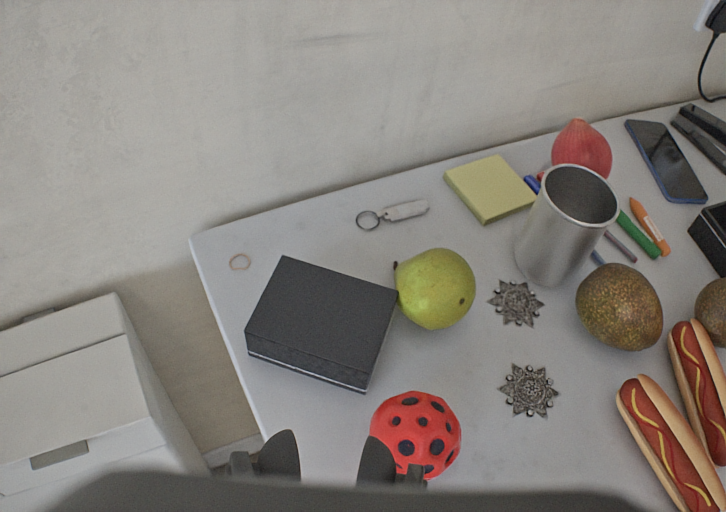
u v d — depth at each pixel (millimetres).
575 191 514
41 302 524
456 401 459
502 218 583
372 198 582
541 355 491
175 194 506
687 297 546
